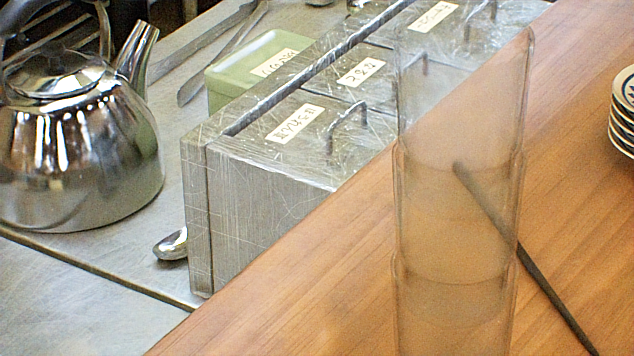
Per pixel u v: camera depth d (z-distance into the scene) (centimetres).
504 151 114.2
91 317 139.3
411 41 149.7
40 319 139.2
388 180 111.1
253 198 131.6
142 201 153.7
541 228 105.6
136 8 244.8
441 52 147.6
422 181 110.9
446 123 117.9
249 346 95.2
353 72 144.4
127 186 151.3
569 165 112.4
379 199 109.0
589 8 134.3
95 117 149.0
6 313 140.1
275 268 102.1
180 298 141.6
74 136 148.0
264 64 161.6
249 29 186.0
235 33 186.9
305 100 140.1
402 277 101.0
